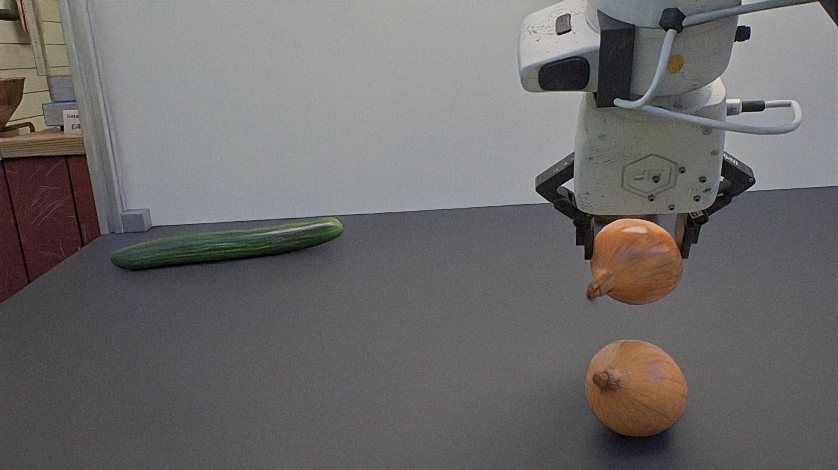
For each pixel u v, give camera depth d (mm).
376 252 1000
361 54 1160
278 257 996
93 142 1132
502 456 490
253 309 796
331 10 1136
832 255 897
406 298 810
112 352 695
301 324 746
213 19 1125
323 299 819
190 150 1183
